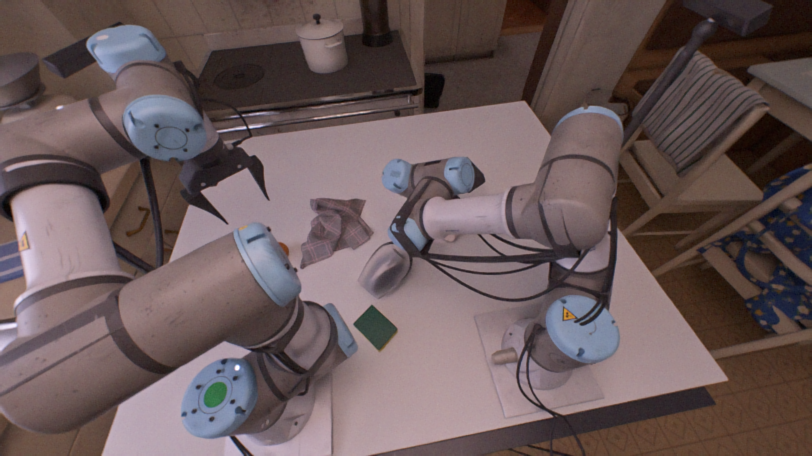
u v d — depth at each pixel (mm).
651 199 1293
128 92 266
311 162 909
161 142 274
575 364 395
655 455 1084
